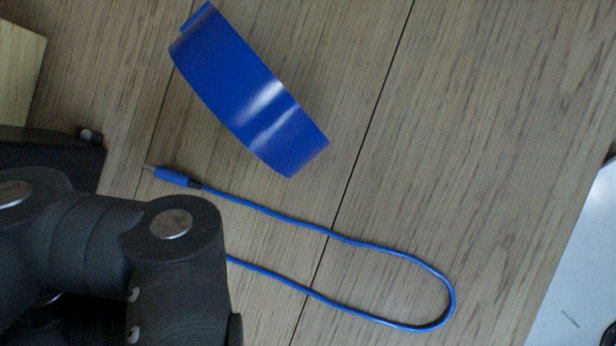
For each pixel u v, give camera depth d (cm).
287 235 23.9
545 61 21.3
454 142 22.2
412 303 23.1
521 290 22.1
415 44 22.2
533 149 21.6
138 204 7.1
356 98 22.8
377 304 23.4
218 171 24.3
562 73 21.2
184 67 14.4
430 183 22.5
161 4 24.2
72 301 7.7
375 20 22.4
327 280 23.7
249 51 13.7
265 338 24.5
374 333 23.5
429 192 22.6
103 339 7.4
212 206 7.2
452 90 22.1
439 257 22.7
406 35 22.2
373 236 23.2
